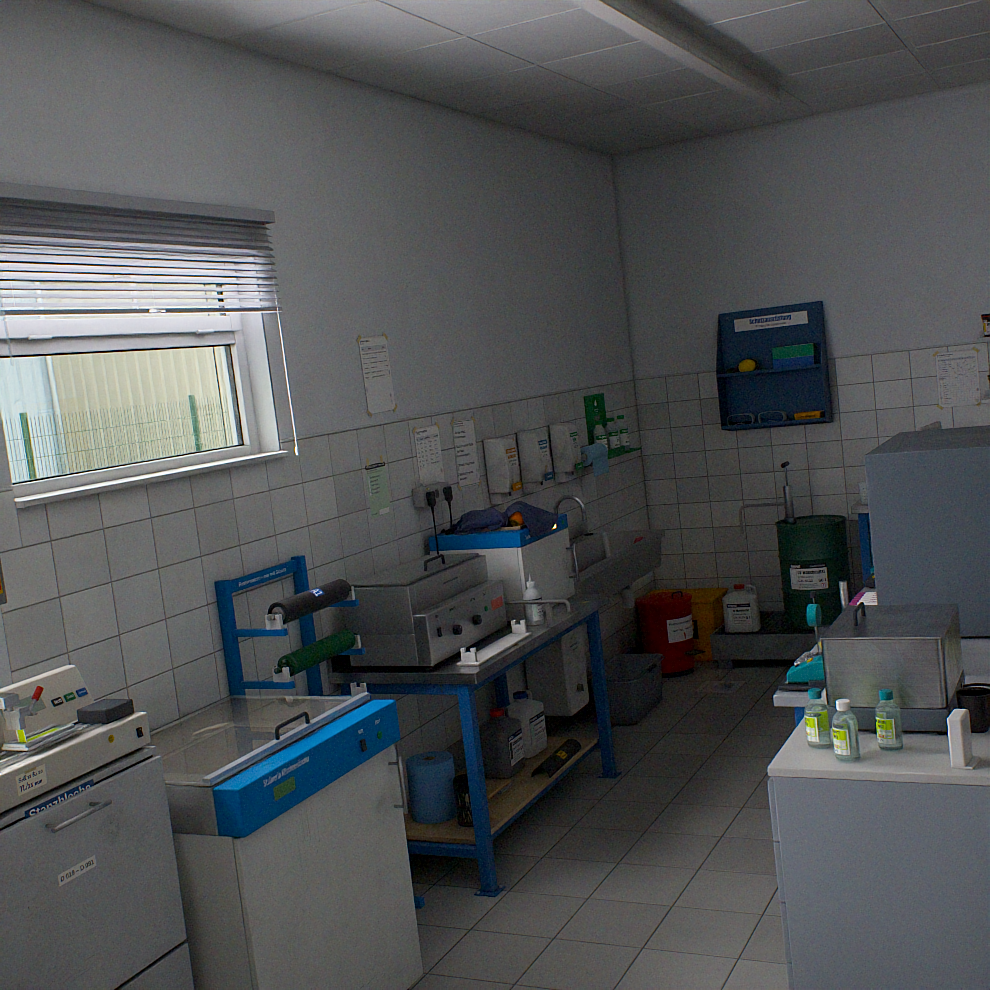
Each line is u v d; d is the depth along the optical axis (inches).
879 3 187.85
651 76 217.70
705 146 287.73
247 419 172.85
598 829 193.91
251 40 167.42
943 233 268.77
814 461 287.21
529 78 208.13
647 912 163.63
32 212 135.92
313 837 130.47
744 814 193.26
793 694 131.45
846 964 105.15
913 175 269.70
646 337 300.15
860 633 111.73
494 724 202.26
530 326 250.57
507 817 184.70
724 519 298.26
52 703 117.95
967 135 264.16
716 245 289.84
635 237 297.82
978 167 264.11
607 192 293.99
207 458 164.80
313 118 185.43
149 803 117.25
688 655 278.11
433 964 156.22
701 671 279.88
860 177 274.32
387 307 201.21
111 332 149.20
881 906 103.16
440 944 161.39
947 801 99.66
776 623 285.93
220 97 166.10
